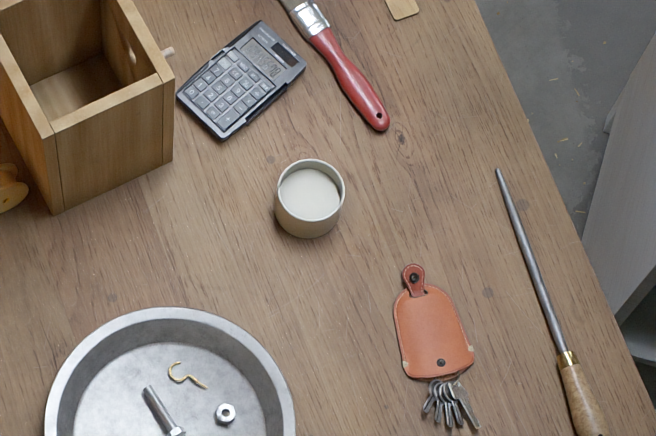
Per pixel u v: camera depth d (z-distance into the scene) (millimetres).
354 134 1590
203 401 1515
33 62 1544
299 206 1539
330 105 1597
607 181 2351
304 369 1525
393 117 1595
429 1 1629
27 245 1554
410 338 1528
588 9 2638
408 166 1581
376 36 1618
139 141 1500
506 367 1529
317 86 1603
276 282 1548
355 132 1590
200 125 1590
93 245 1555
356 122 1593
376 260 1555
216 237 1559
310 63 1609
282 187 1543
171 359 1525
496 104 1600
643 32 2629
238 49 1596
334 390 1520
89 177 1519
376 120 1579
